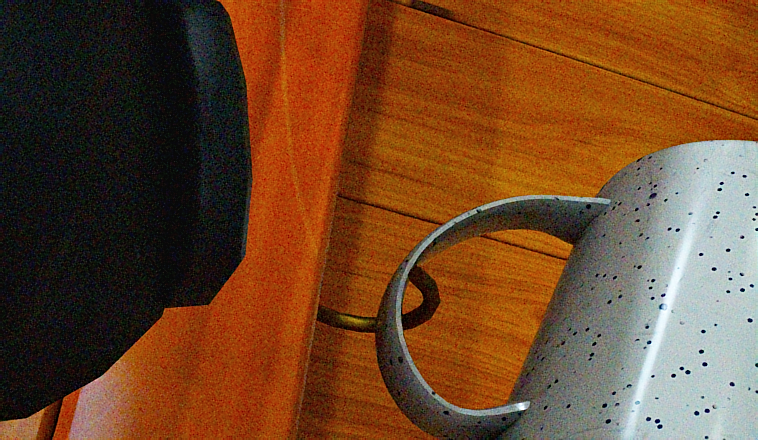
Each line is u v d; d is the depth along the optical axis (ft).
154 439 0.509
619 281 0.784
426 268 1.780
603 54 2.089
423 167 1.862
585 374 0.742
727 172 0.806
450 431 0.778
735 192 0.791
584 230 0.880
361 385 1.662
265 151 0.592
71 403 0.506
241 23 0.624
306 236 0.577
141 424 0.510
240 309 0.549
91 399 0.509
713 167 0.813
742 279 0.745
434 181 1.856
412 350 1.710
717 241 0.768
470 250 1.818
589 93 2.036
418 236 1.802
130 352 0.524
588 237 0.858
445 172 1.870
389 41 1.958
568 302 0.815
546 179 1.923
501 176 1.899
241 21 0.625
